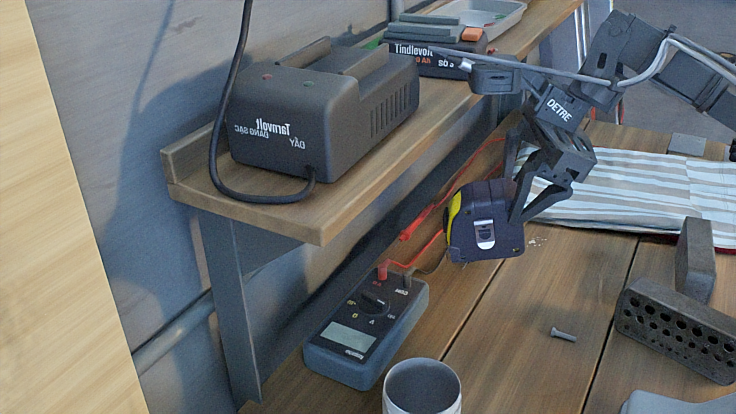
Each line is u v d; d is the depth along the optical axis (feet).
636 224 2.939
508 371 2.272
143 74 1.692
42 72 1.297
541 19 3.047
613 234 3.007
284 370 2.301
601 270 2.769
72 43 1.479
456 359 2.331
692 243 2.552
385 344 2.244
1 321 1.351
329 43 1.983
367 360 2.174
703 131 7.966
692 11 7.386
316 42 1.920
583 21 4.987
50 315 1.463
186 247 2.019
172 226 1.938
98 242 1.696
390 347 2.277
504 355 2.342
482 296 2.643
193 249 2.052
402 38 2.354
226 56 1.965
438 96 2.207
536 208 2.076
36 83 1.291
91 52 1.531
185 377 2.177
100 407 1.678
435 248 2.941
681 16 7.471
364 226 3.166
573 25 4.035
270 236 1.726
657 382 2.203
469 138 4.310
